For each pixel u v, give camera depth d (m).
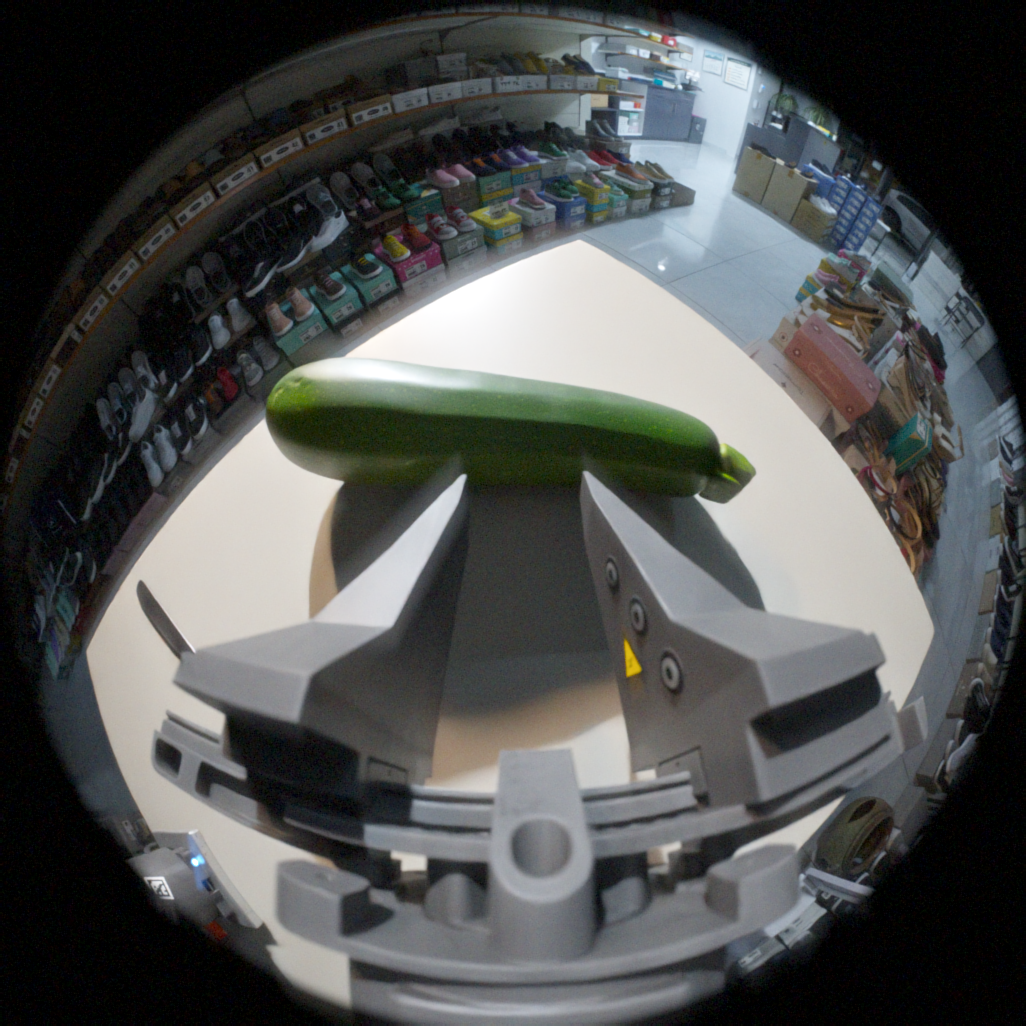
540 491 0.145
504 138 1.190
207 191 0.580
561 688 0.121
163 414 1.052
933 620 0.717
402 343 0.177
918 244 1.780
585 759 0.112
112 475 0.940
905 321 1.012
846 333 0.695
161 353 1.023
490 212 1.182
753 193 1.673
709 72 1.224
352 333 1.272
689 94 1.602
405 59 0.650
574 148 1.400
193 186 0.543
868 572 0.121
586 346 0.167
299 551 0.143
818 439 0.145
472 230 1.178
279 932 0.069
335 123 0.678
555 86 0.882
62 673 0.776
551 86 0.878
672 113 1.933
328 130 0.694
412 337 0.178
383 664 0.050
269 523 0.149
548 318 0.175
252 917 0.068
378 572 0.065
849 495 0.134
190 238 0.931
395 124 1.108
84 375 0.865
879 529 0.126
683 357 0.163
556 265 0.192
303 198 1.015
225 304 1.133
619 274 0.187
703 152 2.313
